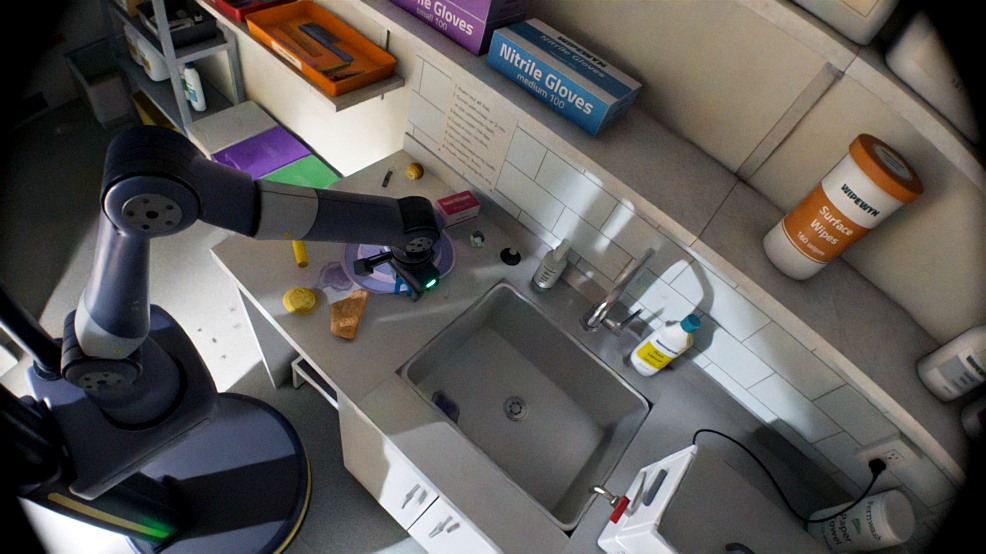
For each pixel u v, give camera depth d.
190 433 0.787
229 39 1.590
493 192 1.195
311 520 1.495
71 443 0.677
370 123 1.391
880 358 0.601
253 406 1.423
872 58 0.420
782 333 0.878
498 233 1.235
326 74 1.047
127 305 0.521
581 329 1.121
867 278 0.718
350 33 1.174
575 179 1.005
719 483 0.741
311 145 1.710
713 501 0.719
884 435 0.832
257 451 1.351
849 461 0.922
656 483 0.772
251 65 1.676
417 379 1.111
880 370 0.587
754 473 1.008
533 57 0.702
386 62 1.149
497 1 0.707
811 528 0.924
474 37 0.752
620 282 0.775
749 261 0.641
